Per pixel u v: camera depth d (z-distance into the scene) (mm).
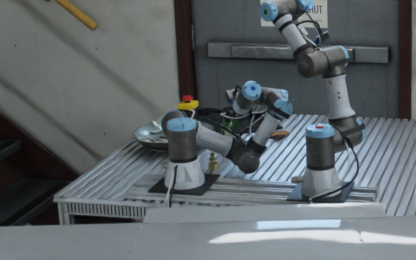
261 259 1358
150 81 4201
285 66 4125
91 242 1434
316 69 2857
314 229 1482
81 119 4317
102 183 3125
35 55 4275
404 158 3341
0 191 4464
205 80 4214
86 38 4204
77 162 4381
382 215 1545
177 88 4185
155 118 4245
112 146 4324
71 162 4387
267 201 2903
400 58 3946
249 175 3186
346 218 1534
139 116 4257
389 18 3980
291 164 3290
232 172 3217
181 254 1381
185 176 2967
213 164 3238
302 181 2911
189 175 2963
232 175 3188
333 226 1496
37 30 4239
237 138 3234
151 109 4237
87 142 4343
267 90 3160
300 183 3003
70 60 4248
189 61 4148
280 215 1548
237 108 3194
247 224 1510
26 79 4316
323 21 4037
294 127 3733
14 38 4272
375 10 3982
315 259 1357
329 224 1506
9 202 4117
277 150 3441
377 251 1386
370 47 3990
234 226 1501
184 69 4145
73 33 4210
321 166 2875
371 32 4011
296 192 2927
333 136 2882
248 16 4096
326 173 2882
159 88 4202
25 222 3970
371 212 1558
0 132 4379
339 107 2948
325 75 2940
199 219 1534
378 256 1367
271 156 3376
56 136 4366
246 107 3173
